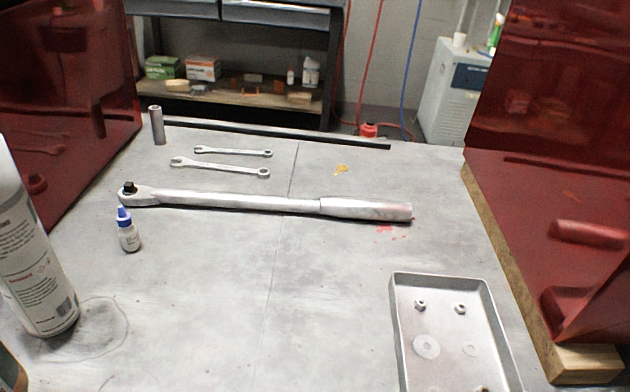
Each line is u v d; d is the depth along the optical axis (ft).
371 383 1.259
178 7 6.246
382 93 9.169
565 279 1.268
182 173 2.121
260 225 1.841
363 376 1.277
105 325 1.312
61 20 1.516
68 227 1.680
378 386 1.252
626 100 1.052
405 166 2.441
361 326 1.441
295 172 2.250
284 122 8.459
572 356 1.260
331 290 1.566
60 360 1.176
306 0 6.032
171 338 1.310
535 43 1.606
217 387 1.190
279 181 2.157
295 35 8.411
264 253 1.694
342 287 1.585
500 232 1.821
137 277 1.507
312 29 6.477
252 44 8.569
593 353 1.274
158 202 1.860
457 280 1.586
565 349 1.283
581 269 1.191
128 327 1.320
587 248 1.175
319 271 1.643
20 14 1.265
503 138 1.850
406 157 2.538
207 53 8.729
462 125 7.820
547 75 1.500
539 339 1.394
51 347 1.207
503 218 1.770
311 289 1.559
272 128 2.672
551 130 1.448
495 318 1.441
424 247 1.838
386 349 1.371
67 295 1.251
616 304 1.143
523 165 1.640
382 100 9.279
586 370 1.226
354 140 2.569
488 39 7.630
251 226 1.829
